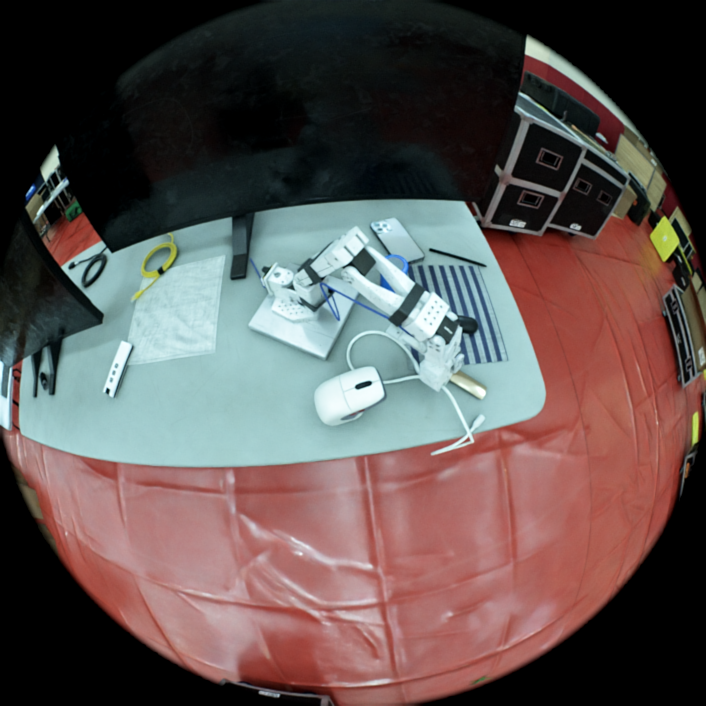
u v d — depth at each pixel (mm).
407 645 749
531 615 721
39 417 442
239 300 590
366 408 437
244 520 1031
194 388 511
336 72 299
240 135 390
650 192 2067
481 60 239
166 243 654
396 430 486
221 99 304
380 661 694
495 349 545
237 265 609
